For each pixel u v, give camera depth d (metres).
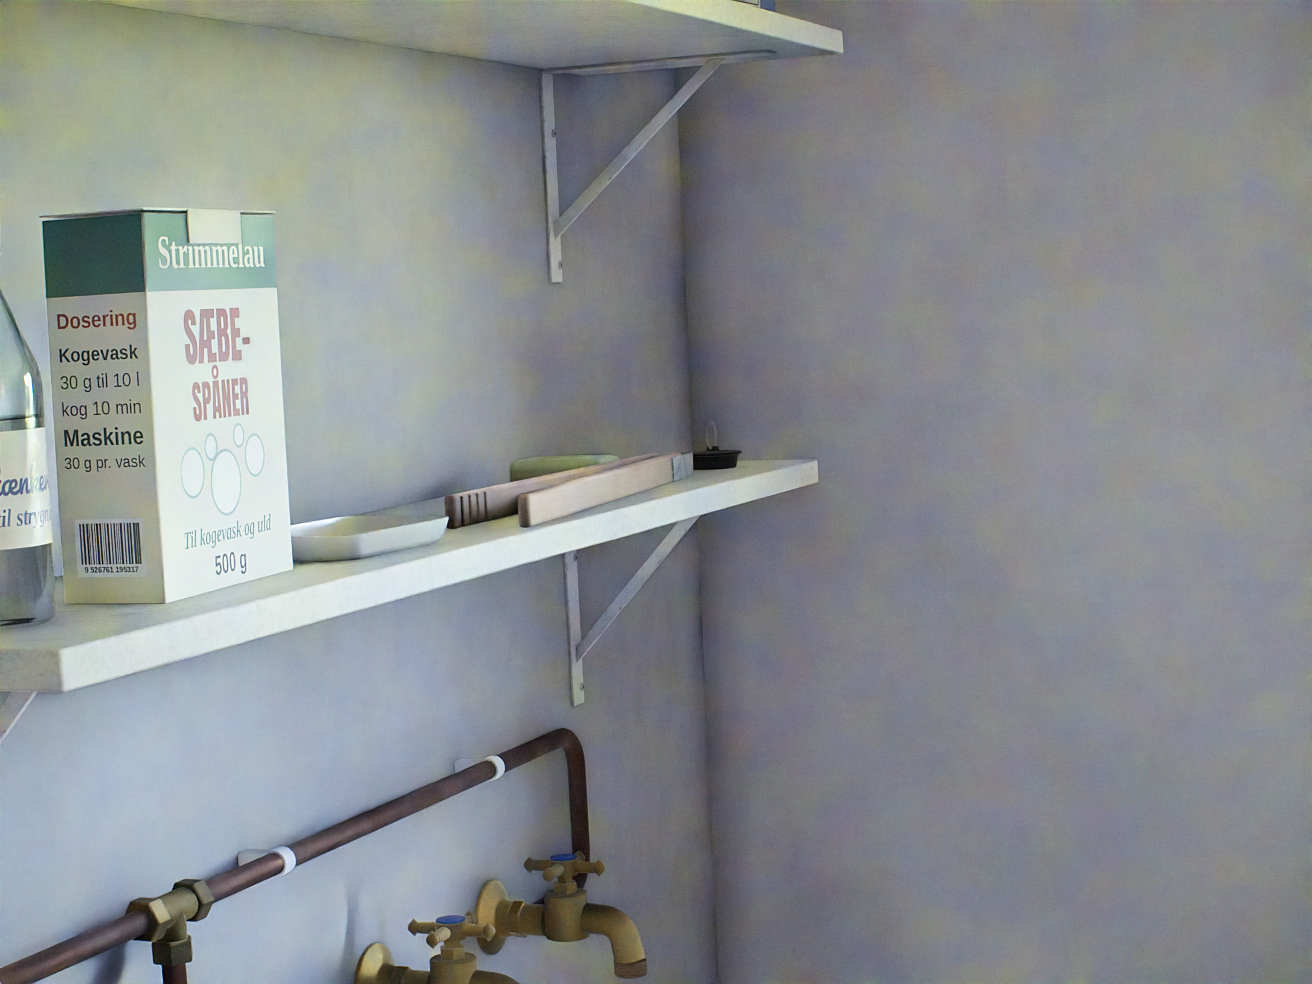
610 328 2.221
